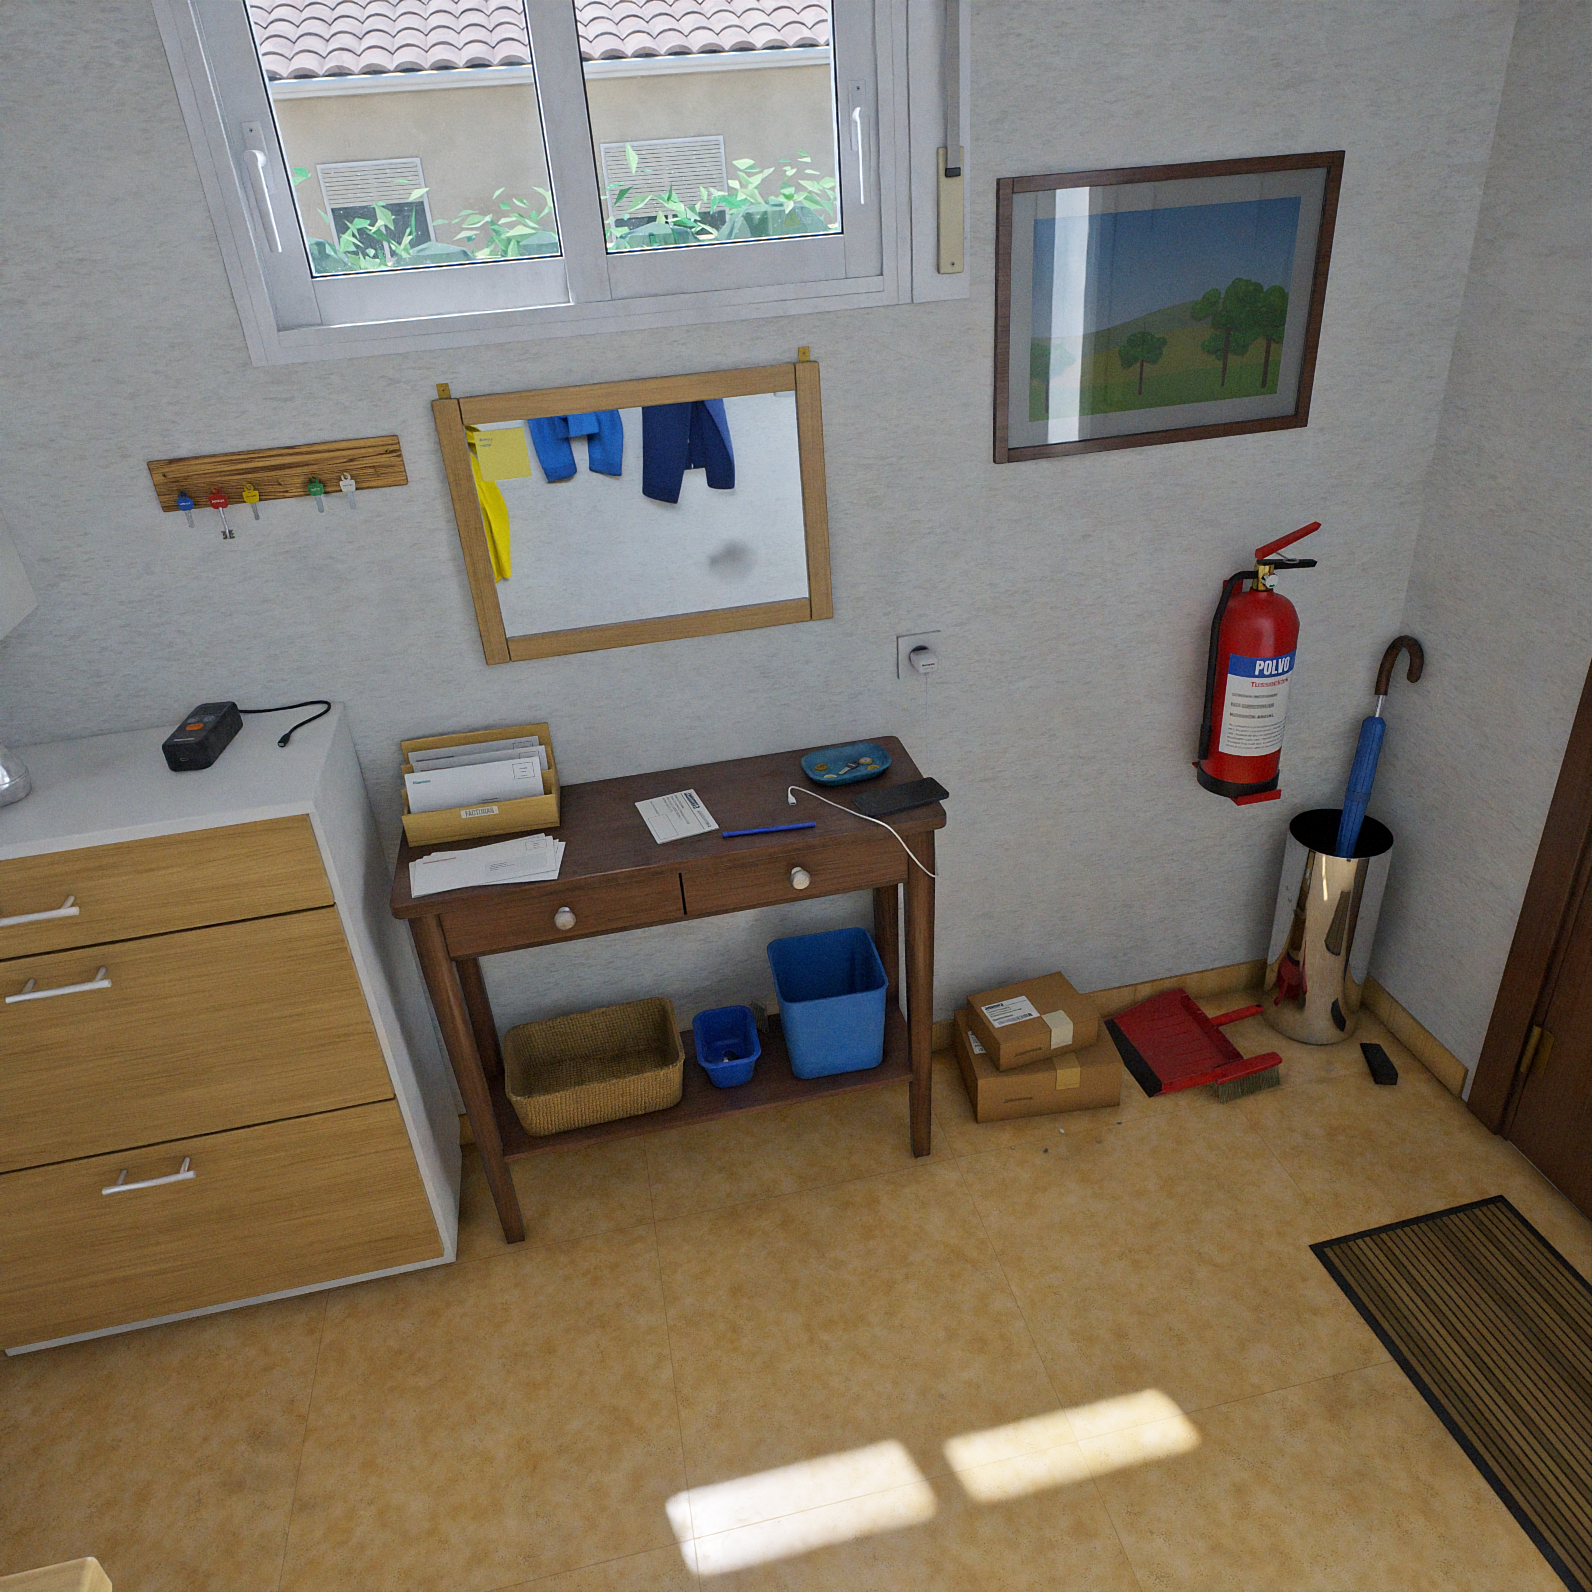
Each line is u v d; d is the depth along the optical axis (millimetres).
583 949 2314
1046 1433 1844
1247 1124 2375
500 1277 2167
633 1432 1889
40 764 1827
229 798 1686
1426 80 1880
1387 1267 2059
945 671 2195
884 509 2024
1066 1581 1656
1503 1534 1673
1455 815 2289
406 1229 2078
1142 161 1847
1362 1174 2247
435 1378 1996
